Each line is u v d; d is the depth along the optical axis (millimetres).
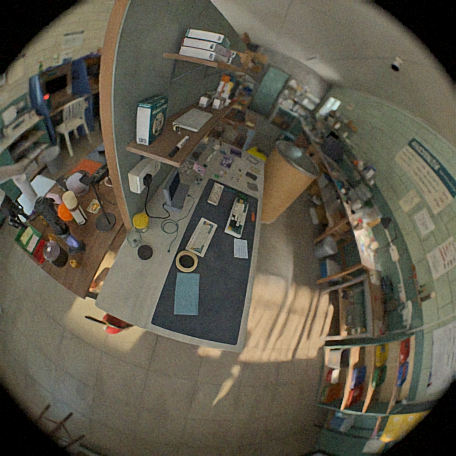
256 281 1596
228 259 768
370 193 1716
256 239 896
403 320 799
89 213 616
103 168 730
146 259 627
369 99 1813
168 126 500
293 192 1570
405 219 1179
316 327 1527
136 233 670
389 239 1375
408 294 890
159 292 584
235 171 1162
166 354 978
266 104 4743
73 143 1610
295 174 1381
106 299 485
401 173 1277
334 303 1802
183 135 494
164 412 668
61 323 718
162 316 538
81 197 632
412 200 1086
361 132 2155
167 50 248
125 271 571
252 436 655
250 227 922
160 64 276
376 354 775
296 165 1306
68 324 750
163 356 960
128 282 555
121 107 267
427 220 840
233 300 671
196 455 407
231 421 749
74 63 718
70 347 656
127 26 87
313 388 1082
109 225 627
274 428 735
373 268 1303
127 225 681
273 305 1515
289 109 4353
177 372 922
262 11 782
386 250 1389
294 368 1193
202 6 150
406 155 1155
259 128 4091
